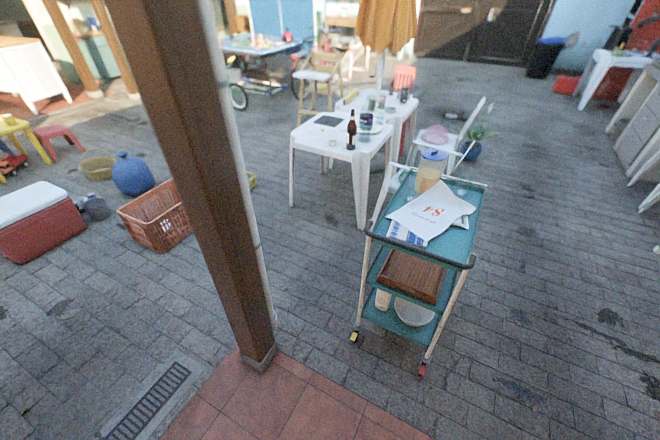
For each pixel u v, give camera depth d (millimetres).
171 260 2267
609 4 5613
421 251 1082
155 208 2521
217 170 881
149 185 2918
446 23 7029
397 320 1676
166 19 625
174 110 719
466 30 6928
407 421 1464
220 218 955
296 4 5375
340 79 3847
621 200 2910
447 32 7083
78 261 2254
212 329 1832
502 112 4741
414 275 1526
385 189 2258
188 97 724
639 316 1927
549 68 6069
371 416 1478
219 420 1461
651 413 1505
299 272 2184
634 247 2411
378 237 1141
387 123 2666
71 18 5425
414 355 1715
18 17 7392
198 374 1626
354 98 3069
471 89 5675
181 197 948
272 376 1620
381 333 1818
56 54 5392
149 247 2352
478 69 6859
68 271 2179
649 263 2280
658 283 2134
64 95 4846
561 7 5917
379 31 2491
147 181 2885
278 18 5680
